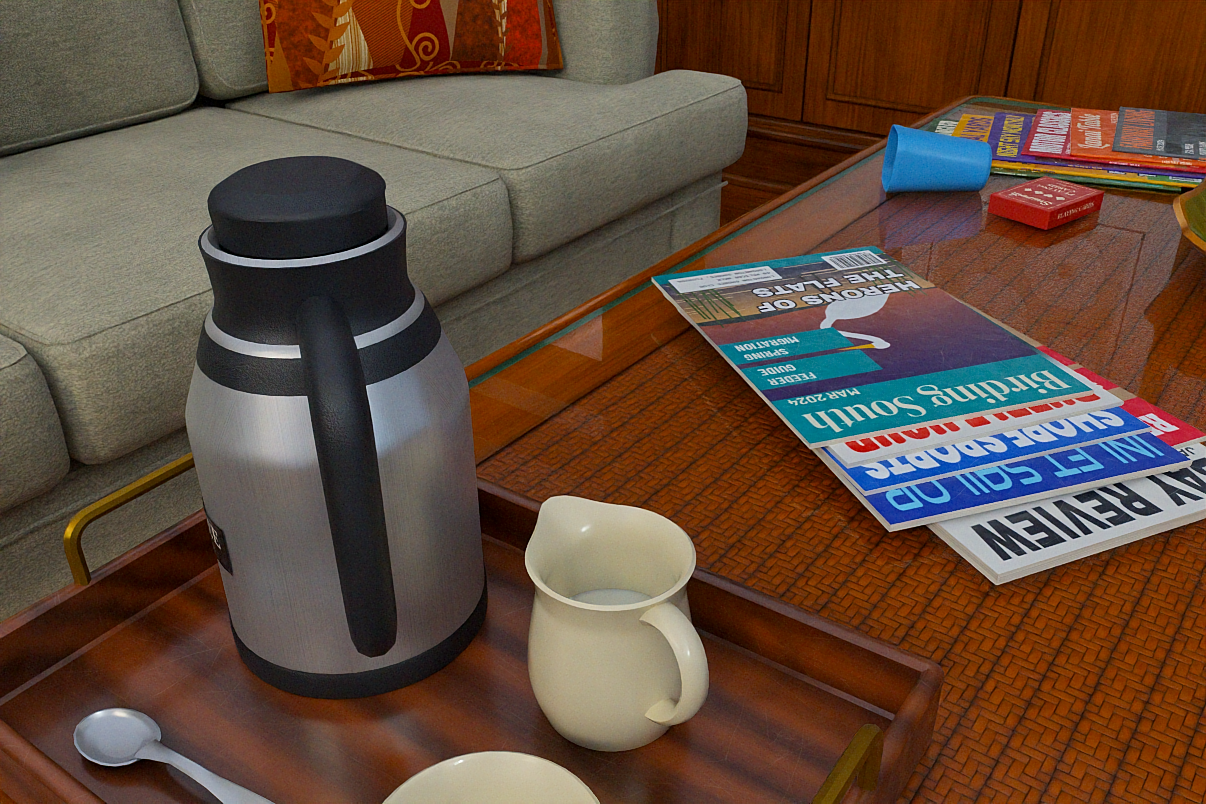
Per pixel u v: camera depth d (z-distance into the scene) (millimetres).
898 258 990
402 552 468
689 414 748
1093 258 983
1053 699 509
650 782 452
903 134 1091
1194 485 633
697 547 616
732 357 744
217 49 1666
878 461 639
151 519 1158
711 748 467
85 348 1001
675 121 1676
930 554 607
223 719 487
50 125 1493
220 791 438
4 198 1280
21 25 1420
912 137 1091
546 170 1460
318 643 480
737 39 2664
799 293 837
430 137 1539
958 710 504
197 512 570
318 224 414
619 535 482
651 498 660
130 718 482
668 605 426
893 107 2484
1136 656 533
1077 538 591
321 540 451
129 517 1135
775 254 996
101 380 1013
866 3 2431
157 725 475
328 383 373
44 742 476
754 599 502
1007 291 922
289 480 436
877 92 2500
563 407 756
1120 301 900
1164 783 465
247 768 462
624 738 456
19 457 967
